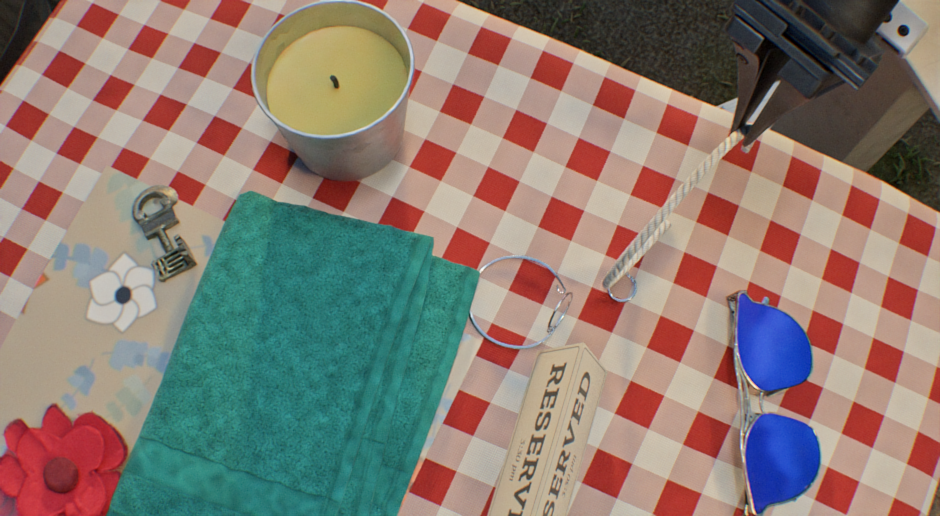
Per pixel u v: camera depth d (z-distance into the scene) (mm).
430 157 628
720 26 1532
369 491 542
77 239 602
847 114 894
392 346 572
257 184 620
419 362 572
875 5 410
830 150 955
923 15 681
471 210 616
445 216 615
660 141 632
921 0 686
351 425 552
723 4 1547
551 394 542
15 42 1253
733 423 572
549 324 569
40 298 588
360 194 619
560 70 647
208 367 559
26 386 568
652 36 1521
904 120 896
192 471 539
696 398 577
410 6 662
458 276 592
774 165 626
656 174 626
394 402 560
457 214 615
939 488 903
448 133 634
